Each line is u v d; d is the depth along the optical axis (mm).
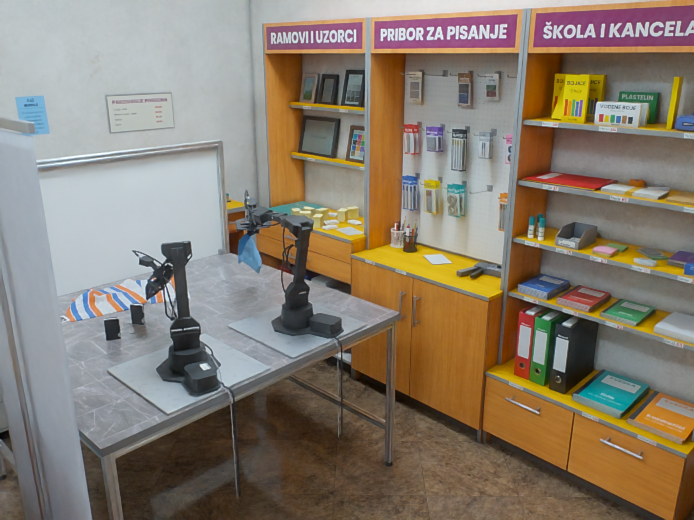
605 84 2542
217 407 2030
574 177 2701
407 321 3196
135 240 3052
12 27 3271
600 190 2500
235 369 2155
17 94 3358
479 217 3202
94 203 2861
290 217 2388
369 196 3368
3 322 1740
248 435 3111
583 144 2741
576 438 2643
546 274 3016
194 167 3205
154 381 2076
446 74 3155
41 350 1555
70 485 1640
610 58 2578
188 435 3112
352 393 3497
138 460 2920
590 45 2340
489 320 2841
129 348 2331
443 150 3275
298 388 3549
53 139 3539
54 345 1476
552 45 2446
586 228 2721
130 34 3710
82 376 2128
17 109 3374
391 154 3416
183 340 2111
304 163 4152
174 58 3938
